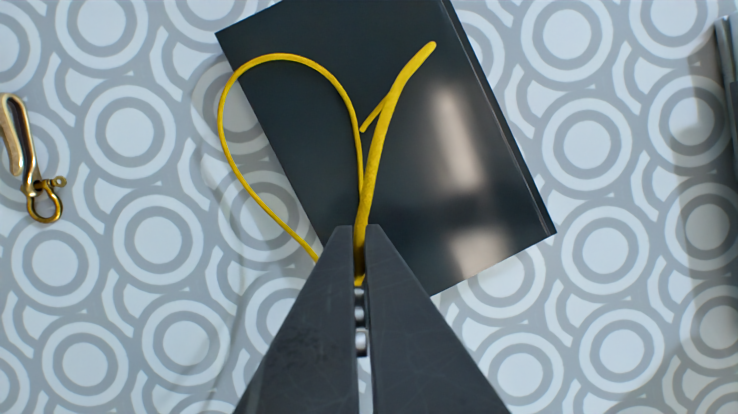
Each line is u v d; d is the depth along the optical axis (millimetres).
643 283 289
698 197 284
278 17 249
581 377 294
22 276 284
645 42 275
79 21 270
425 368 83
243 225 282
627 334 292
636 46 275
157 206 281
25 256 282
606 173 282
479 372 81
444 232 261
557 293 289
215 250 283
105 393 291
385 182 258
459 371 82
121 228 282
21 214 280
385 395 77
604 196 283
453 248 262
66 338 287
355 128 251
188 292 286
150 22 271
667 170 282
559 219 284
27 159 270
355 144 253
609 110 279
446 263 263
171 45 272
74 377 290
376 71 253
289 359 85
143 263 284
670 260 288
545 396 295
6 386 290
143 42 272
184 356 289
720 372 295
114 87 274
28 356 288
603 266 287
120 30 271
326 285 106
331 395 78
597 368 294
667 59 276
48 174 278
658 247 287
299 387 79
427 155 258
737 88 252
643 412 297
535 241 264
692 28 275
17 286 284
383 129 124
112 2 269
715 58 276
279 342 90
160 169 279
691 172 283
